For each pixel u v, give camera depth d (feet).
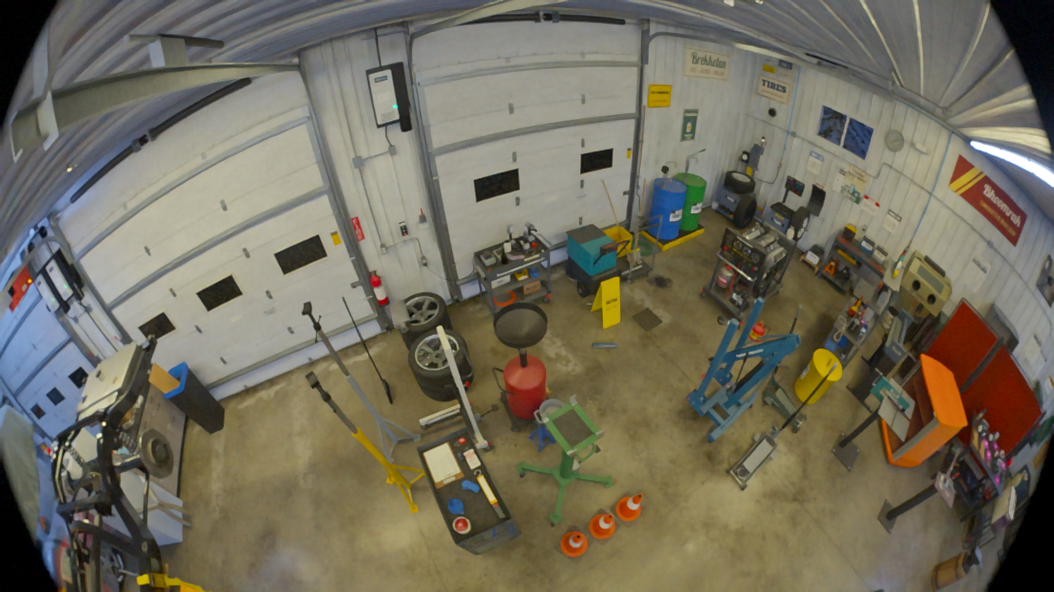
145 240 6.651
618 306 14.055
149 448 3.050
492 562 7.798
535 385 9.743
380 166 10.802
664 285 15.990
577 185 15.239
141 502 5.191
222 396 11.521
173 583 1.967
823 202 15.005
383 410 11.753
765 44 12.642
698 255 17.670
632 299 15.416
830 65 10.403
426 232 13.262
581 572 7.429
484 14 3.952
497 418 11.465
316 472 9.687
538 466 9.503
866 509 6.282
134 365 4.018
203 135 6.640
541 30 10.267
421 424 10.938
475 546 5.969
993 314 4.728
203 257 8.456
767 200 19.189
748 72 16.160
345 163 10.075
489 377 12.773
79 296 4.878
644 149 16.173
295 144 8.573
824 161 14.082
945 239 7.783
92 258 5.189
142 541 1.960
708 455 9.609
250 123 7.443
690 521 8.081
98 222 5.074
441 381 11.149
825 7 2.296
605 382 12.279
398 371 13.104
